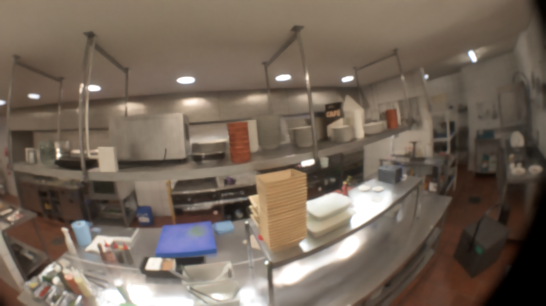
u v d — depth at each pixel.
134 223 2.723
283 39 1.153
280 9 0.810
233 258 1.072
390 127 1.291
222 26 0.935
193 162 0.963
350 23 0.923
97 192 2.384
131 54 1.078
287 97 3.088
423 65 1.900
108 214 2.372
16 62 0.536
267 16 0.870
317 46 1.285
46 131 2.678
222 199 2.690
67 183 2.217
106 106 2.360
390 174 1.107
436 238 0.752
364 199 1.000
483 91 1.515
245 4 0.757
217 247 1.229
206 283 0.695
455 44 1.015
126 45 0.944
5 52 0.425
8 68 0.577
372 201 0.933
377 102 3.113
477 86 1.680
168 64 1.381
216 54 1.316
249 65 1.783
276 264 0.599
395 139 2.664
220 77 2.109
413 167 2.195
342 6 0.759
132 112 2.460
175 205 2.499
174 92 2.615
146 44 0.992
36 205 1.728
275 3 0.760
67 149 0.912
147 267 0.804
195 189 2.680
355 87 3.537
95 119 2.282
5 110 1.625
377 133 1.167
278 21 0.924
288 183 0.715
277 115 1.280
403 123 2.486
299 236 0.687
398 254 0.642
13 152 1.704
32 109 1.889
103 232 1.202
